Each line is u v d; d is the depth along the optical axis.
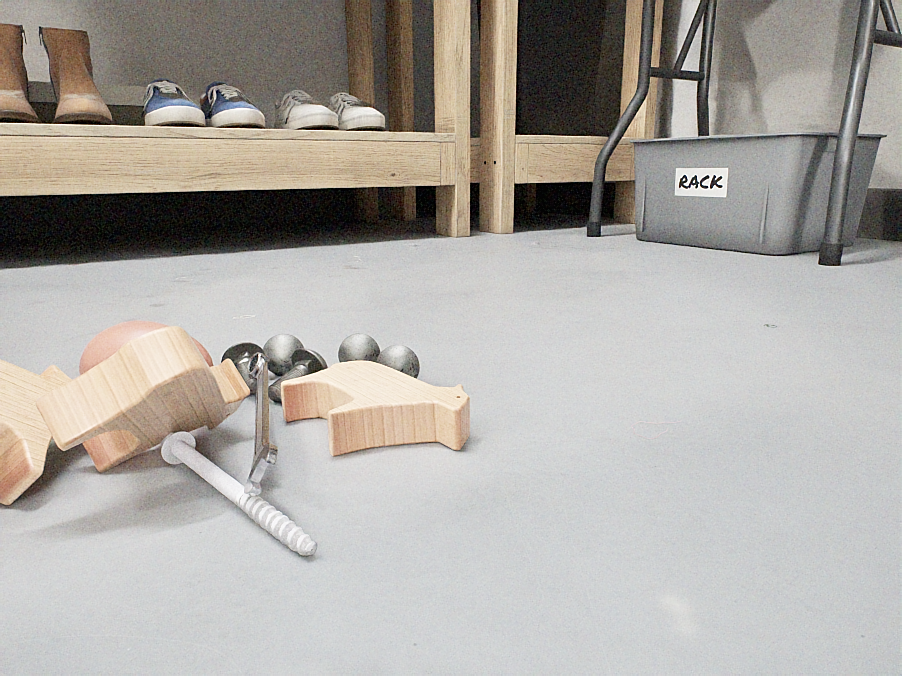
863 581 0.237
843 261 1.018
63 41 1.134
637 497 0.298
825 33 1.347
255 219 1.733
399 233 1.512
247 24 1.619
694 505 0.291
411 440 0.356
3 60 1.083
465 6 1.298
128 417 0.282
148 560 0.253
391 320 0.649
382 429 0.351
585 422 0.386
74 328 0.627
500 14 1.356
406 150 1.301
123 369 0.276
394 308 0.704
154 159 1.068
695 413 0.399
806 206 1.075
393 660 0.201
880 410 0.401
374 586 0.236
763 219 1.076
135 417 0.287
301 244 1.309
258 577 0.242
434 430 0.357
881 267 0.955
